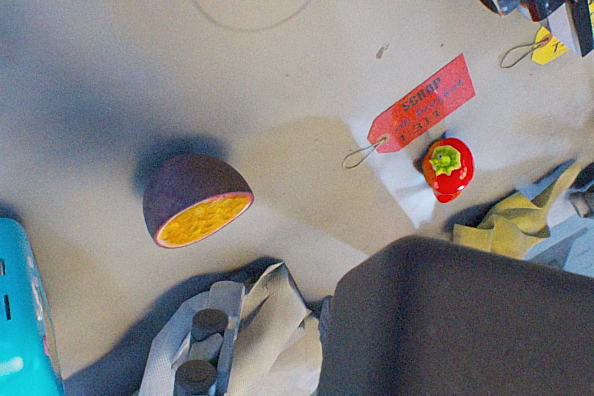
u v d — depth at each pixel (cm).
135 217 29.0
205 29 21.2
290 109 27.4
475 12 27.6
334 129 30.5
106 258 31.0
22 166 22.7
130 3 18.9
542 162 49.0
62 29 18.6
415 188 41.6
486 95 34.9
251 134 27.7
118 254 31.2
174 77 22.5
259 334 40.3
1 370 19.6
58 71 19.9
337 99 28.4
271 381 50.2
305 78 26.0
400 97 30.8
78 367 41.1
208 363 15.3
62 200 25.5
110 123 23.0
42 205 25.2
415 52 28.1
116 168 25.3
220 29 21.5
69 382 42.6
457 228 49.0
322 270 46.8
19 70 19.1
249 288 38.0
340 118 29.9
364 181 37.1
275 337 40.1
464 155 35.0
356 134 31.9
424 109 32.9
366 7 24.0
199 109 24.6
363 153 34.0
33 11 17.7
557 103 40.4
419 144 36.2
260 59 23.7
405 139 34.8
